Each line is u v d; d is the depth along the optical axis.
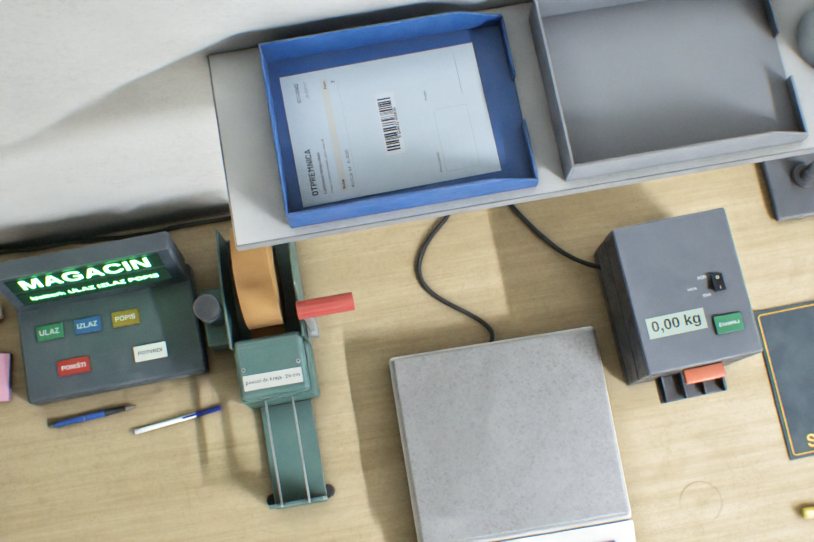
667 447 1.626
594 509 1.544
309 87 1.127
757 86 1.127
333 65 1.133
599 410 1.573
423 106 1.122
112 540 1.600
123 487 1.616
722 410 1.638
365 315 1.670
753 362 1.652
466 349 1.592
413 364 1.588
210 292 1.617
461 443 1.564
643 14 1.144
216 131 1.373
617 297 1.576
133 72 1.152
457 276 1.682
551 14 1.140
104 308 1.632
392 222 1.110
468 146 1.113
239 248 1.103
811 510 1.590
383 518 1.606
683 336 1.494
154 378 1.611
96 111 1.238
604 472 1.554
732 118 1.120
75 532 1.603
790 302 1.671
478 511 1.544
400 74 1.130
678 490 1.613
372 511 1.609
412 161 1.110
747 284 1.678
